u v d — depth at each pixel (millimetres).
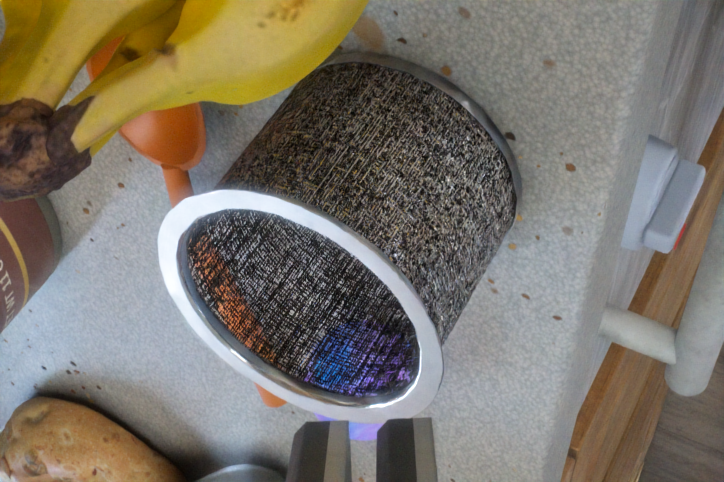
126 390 538
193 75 233
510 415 434
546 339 400
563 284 380
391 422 225
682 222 482
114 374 534
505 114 346
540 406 423
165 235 341
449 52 341
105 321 509
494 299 398
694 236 1095
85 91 233
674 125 704
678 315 1307
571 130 340
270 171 326
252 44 236
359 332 377
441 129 339
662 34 330
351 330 378
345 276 389
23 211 458
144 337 504
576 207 358
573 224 362
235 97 242
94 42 242
